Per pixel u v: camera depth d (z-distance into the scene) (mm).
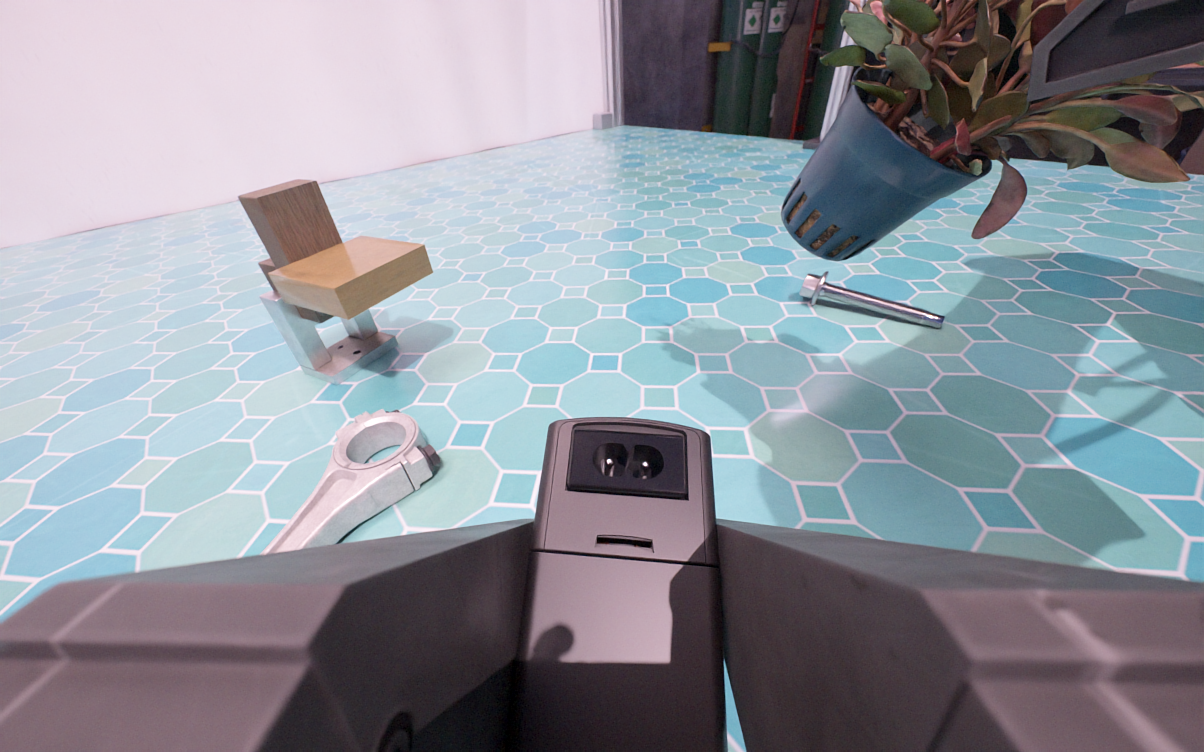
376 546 58
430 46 873
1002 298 330
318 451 250
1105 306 311
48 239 669
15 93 601
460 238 532
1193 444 210
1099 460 207
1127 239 395
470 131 992
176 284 478
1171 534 176
